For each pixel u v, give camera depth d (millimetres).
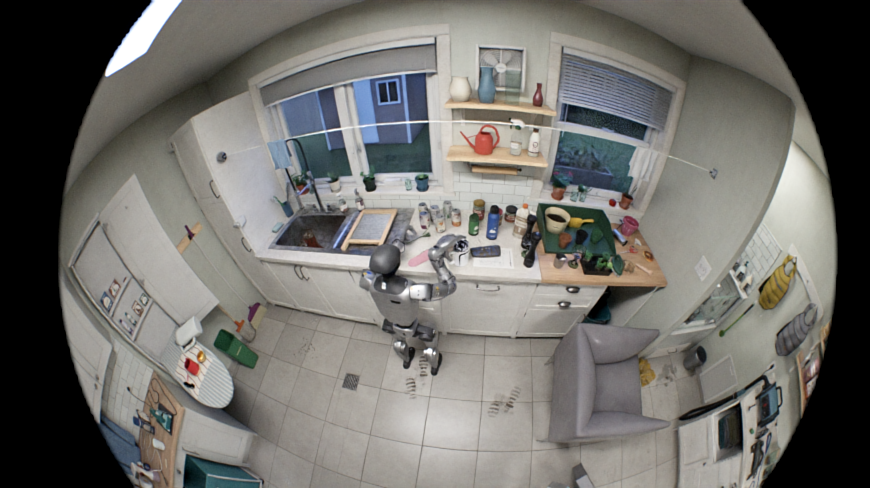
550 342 1939
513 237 1563
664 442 1035
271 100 1217
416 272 1390
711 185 776
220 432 870
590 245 1484
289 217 1861
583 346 1179
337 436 1389
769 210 607
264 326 2060
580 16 710
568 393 1099
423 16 861
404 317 1130
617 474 991
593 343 1237
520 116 1249
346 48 987
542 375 1734
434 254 1126
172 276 907
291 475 1063
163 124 678
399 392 1690
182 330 883
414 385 1732
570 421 948
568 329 1777
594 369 1113
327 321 2147
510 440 1385
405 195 1756
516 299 1536
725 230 693
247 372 1663
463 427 1485
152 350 708
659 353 1582
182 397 752
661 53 674
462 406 1605
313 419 1463
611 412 944
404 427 1487
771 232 604
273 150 1033
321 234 1996
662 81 805
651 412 1288
